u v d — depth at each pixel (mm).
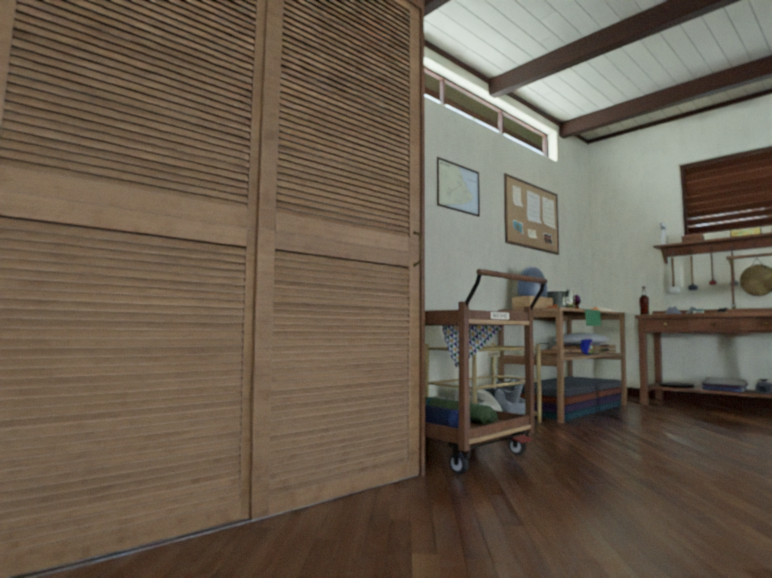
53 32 1414
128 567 1240
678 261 4432
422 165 2219
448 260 3445
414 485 1975
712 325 3767
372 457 1939
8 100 1318
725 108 4197
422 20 2281
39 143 1247
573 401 3480
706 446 2601
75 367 1289
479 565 1287
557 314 3407
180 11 1527
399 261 2102
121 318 1366
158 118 1467
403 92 2186
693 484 1950
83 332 1303
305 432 1741
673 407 3979
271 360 1653
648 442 2720
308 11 1843
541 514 1653
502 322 2307
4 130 1203
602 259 4979
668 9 2896
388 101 2119
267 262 1664
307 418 1749
